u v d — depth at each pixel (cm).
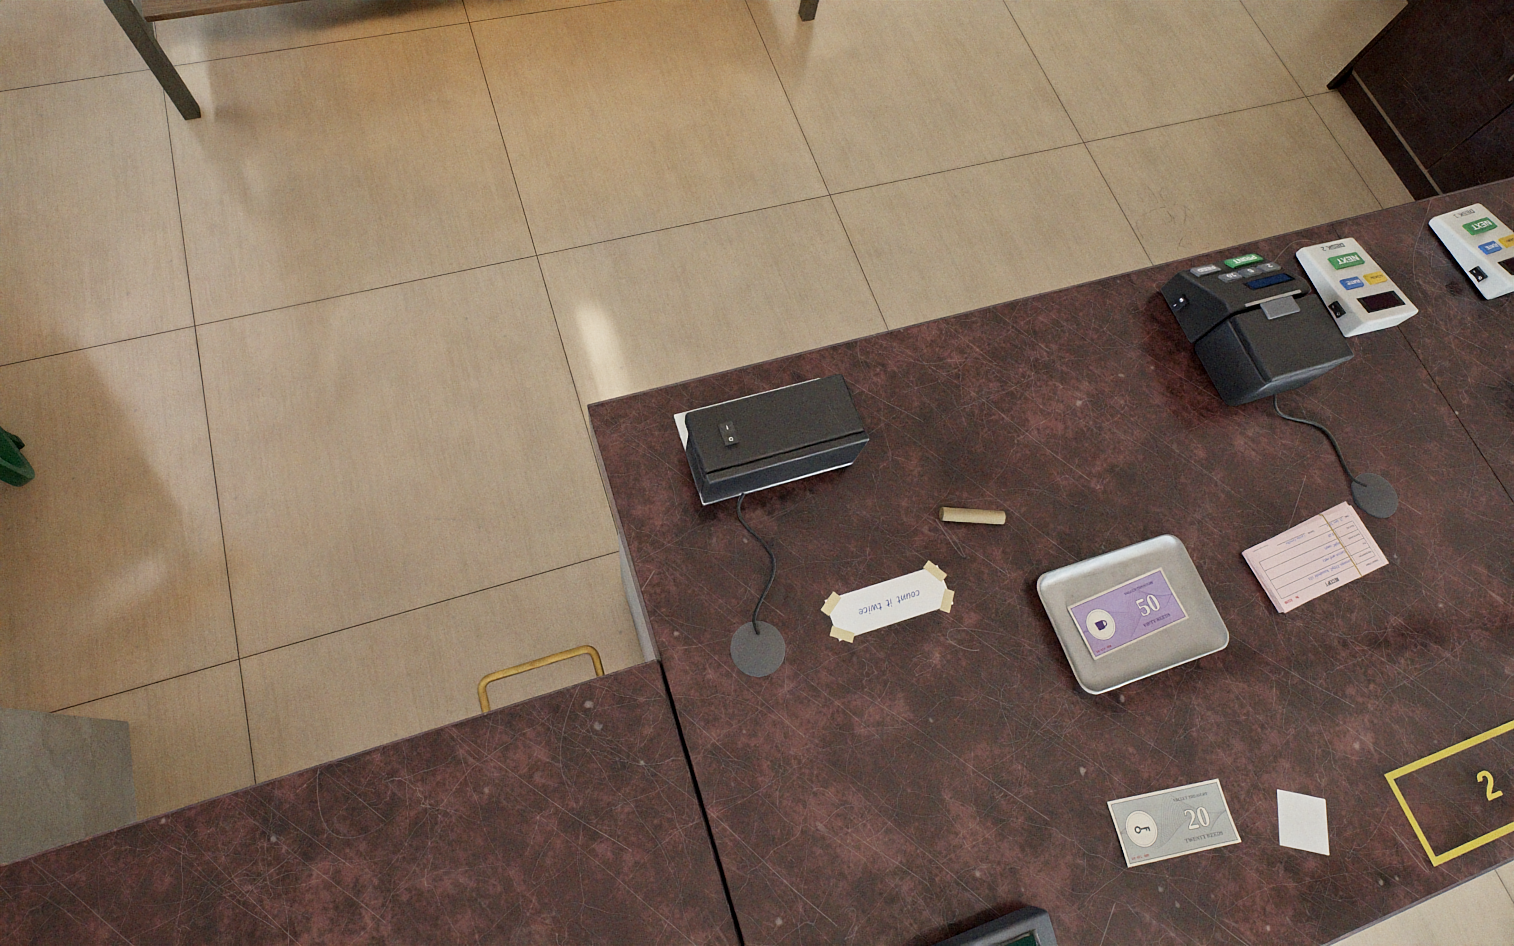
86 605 172.4
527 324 205.9
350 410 193.3
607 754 92.6
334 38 231.1
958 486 108.2
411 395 196.1
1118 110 251.9
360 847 86.9
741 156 231.1
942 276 223.7
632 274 214.0
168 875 84.2
